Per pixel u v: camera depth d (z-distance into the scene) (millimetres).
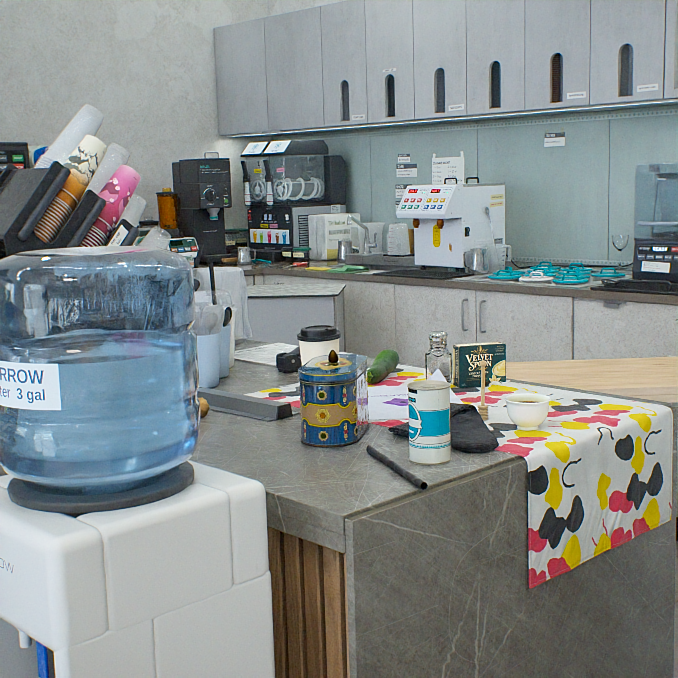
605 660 1862
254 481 1345
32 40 5265
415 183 5587
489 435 1707
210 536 1285
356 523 1378
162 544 1235
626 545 1877
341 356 1873
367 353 4776
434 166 5472
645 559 1930
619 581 1871
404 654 1472
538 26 4407
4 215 2460
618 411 1915
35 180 2467
